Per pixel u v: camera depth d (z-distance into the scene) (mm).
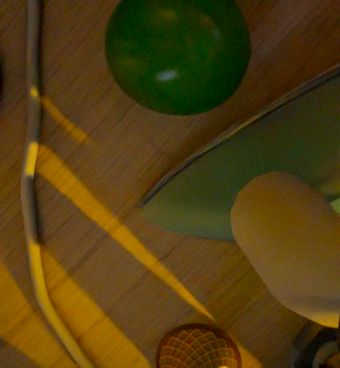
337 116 272
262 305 352
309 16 310
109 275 357
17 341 375
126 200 345
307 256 207
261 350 359
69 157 342
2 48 330
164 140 334
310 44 313
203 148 325
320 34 312
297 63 316
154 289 356
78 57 327
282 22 312
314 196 242
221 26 269
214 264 349
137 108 331
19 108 338
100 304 363
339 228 208
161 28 266
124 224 348
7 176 348
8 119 340
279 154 277
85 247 354
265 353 359
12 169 347
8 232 357
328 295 200
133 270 355
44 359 376
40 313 368
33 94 328
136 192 343
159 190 330
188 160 328
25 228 349
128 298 360
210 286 352
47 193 349
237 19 276
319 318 208
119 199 345
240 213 258
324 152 263
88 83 330
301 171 264
